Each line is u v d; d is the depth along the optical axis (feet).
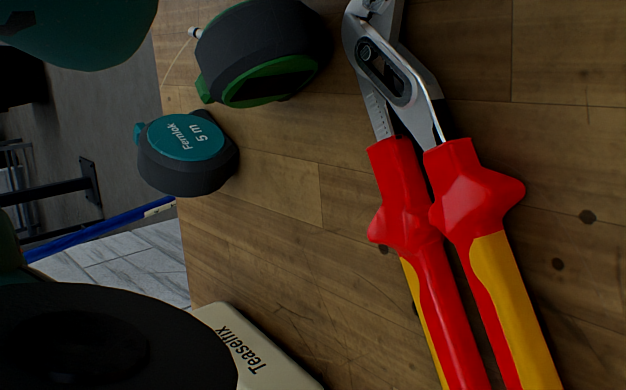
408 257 0.896
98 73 11.458
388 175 0.908
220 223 1.598
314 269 1.262
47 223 19.433
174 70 1.620
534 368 0.750
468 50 0.812
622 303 0.712
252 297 1.539
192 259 1.825
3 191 20.467
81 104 12.926
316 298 1.281
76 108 13.335
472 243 0.787
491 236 0.783
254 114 1.322
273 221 1.360
